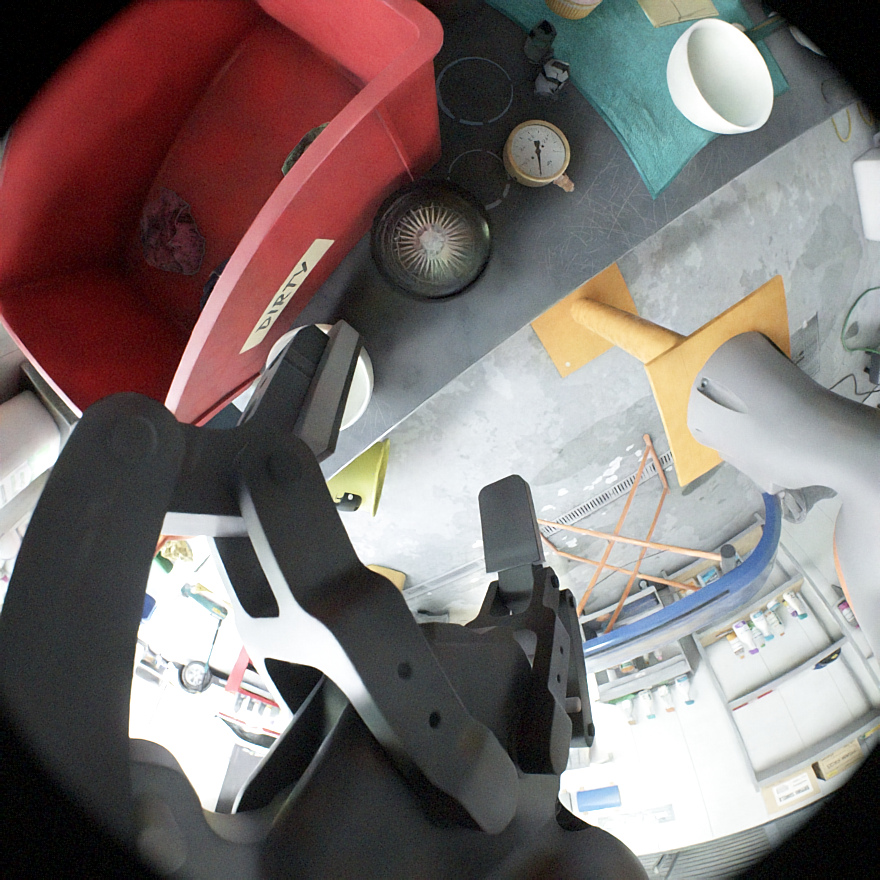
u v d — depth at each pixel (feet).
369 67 0.497
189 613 10.039
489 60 0.624
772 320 1.212
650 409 4.549
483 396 4.507
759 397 1.086
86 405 0.613
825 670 3.057
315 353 0.195
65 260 0.599
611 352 4.088
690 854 5.808
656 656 6.070
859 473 0.566
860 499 0.554
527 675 0.203
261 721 13.998
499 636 0.205
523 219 0.921
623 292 3.597
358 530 6.118
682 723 4.707
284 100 0.666
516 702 0.177
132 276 0.938
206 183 0.791
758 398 1.091
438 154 0.755
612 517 5.875
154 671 16.491
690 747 4.143
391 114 0.394
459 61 0.631
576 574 6.968
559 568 6.797
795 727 2.780
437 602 7.641
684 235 3.132
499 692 0.169
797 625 4.222
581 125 0.729
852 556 0.573
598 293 3.631
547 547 6.346
